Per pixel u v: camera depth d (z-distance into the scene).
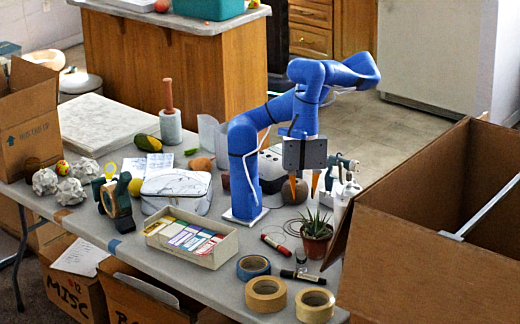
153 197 2.697
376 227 1.875
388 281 1.871
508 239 2.380
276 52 5.085
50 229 3.839
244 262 2.415
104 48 4.708
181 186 2.721
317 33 5.712
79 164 2.907
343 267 1.947
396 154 4.707
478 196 2.399
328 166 2.524
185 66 4.298
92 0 4.511
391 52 5.149
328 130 5.020
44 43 6.414
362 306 1.925
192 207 2.692
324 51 5.737
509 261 1.670
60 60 6.070
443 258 1.772
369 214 1.883
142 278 3.381
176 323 2.953
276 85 5.098
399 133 4.958
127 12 4.268
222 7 4.011
